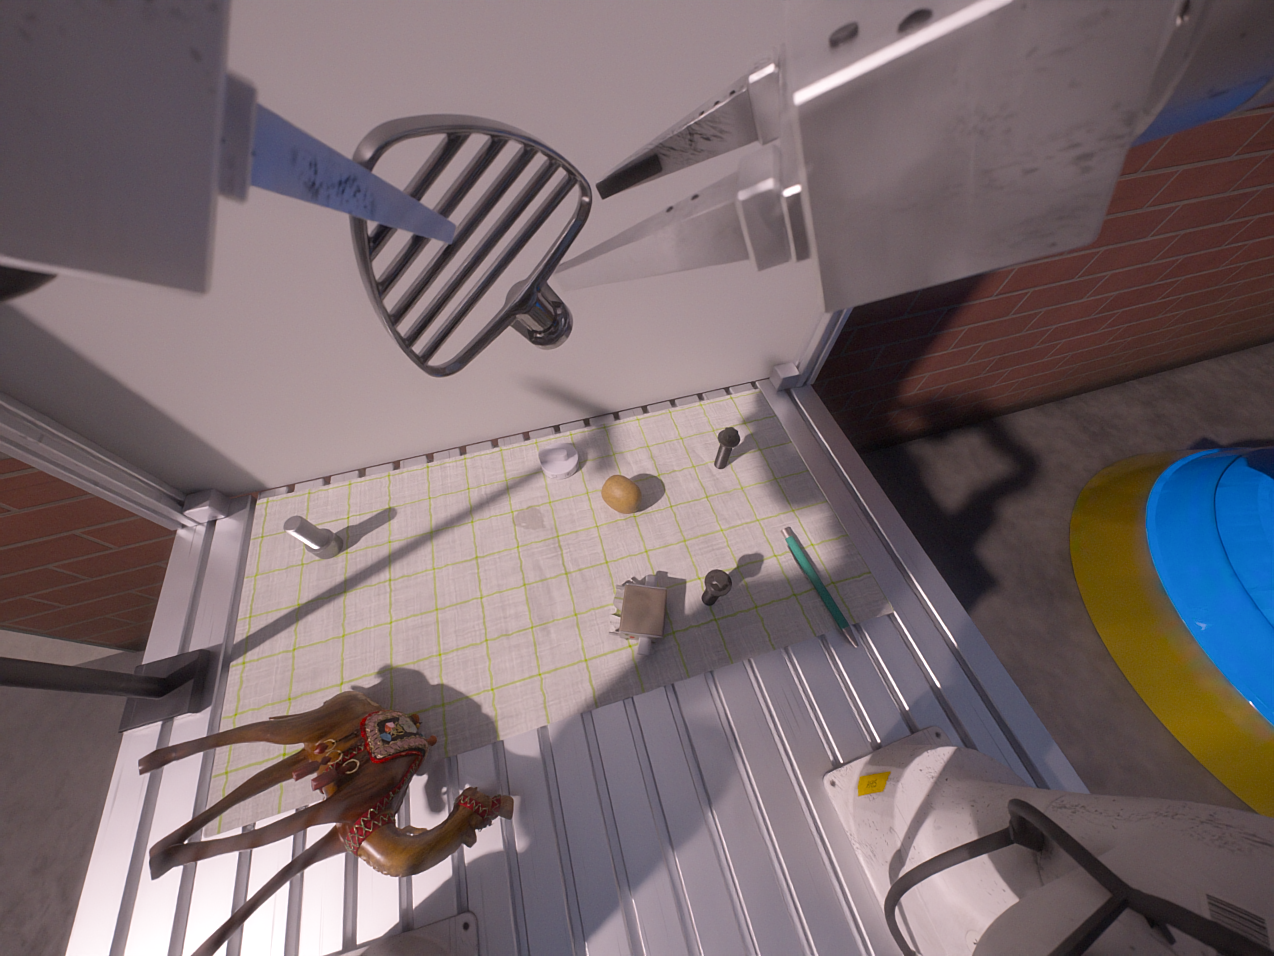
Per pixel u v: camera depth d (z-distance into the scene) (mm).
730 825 373
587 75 297
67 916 861
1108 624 1147
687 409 611
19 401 367
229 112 75
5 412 361
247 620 457
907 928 321
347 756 343
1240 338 1612
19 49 56
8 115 58
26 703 1052
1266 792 948
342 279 361
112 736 1019
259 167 108
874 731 411
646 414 606
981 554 1274
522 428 581
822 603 471
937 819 305
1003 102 88
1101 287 1036
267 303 360
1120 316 1186
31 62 58
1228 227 985
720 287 480
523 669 434
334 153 121
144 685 391
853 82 90
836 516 526
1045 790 261
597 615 463
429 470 555
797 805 381
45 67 59
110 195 68
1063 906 164
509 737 405
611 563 493
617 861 369
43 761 992
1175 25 97
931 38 83
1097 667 1116
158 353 368
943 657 445
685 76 314
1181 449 1477
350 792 318
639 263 150
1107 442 1490
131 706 405
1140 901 143
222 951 331
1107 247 913
